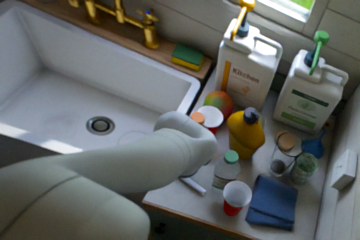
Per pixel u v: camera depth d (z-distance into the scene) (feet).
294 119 3.697
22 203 0.696
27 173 0.740
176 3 3.493
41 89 3.984
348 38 3.325
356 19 3.156
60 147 2.938
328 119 3.914
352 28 3.234
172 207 2.950
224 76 3.418
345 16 3.161
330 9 3.142
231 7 3.320
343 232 2.560
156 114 4.271
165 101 4.123
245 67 3.251
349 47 3.401
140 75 3.854
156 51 3.755
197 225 3.231
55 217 0.707
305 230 3.230
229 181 2.901
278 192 3.240
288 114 3.653
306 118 3.637
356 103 3.533
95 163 1.004
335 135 3.913
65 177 0.783
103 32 3.658
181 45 3.773
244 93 3.549
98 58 3.806
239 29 3.078
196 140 1.584
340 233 2.613
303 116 3.622
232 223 3.040
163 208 2.924
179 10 3.548
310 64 3.195
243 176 3.325
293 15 3.307
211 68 4.041
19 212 0.689
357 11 3.095
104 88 4.212
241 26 3.103
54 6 3.627
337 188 2.931
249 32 3.209
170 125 1.664
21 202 0.696
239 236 3.052
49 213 0.706
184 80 3.738
